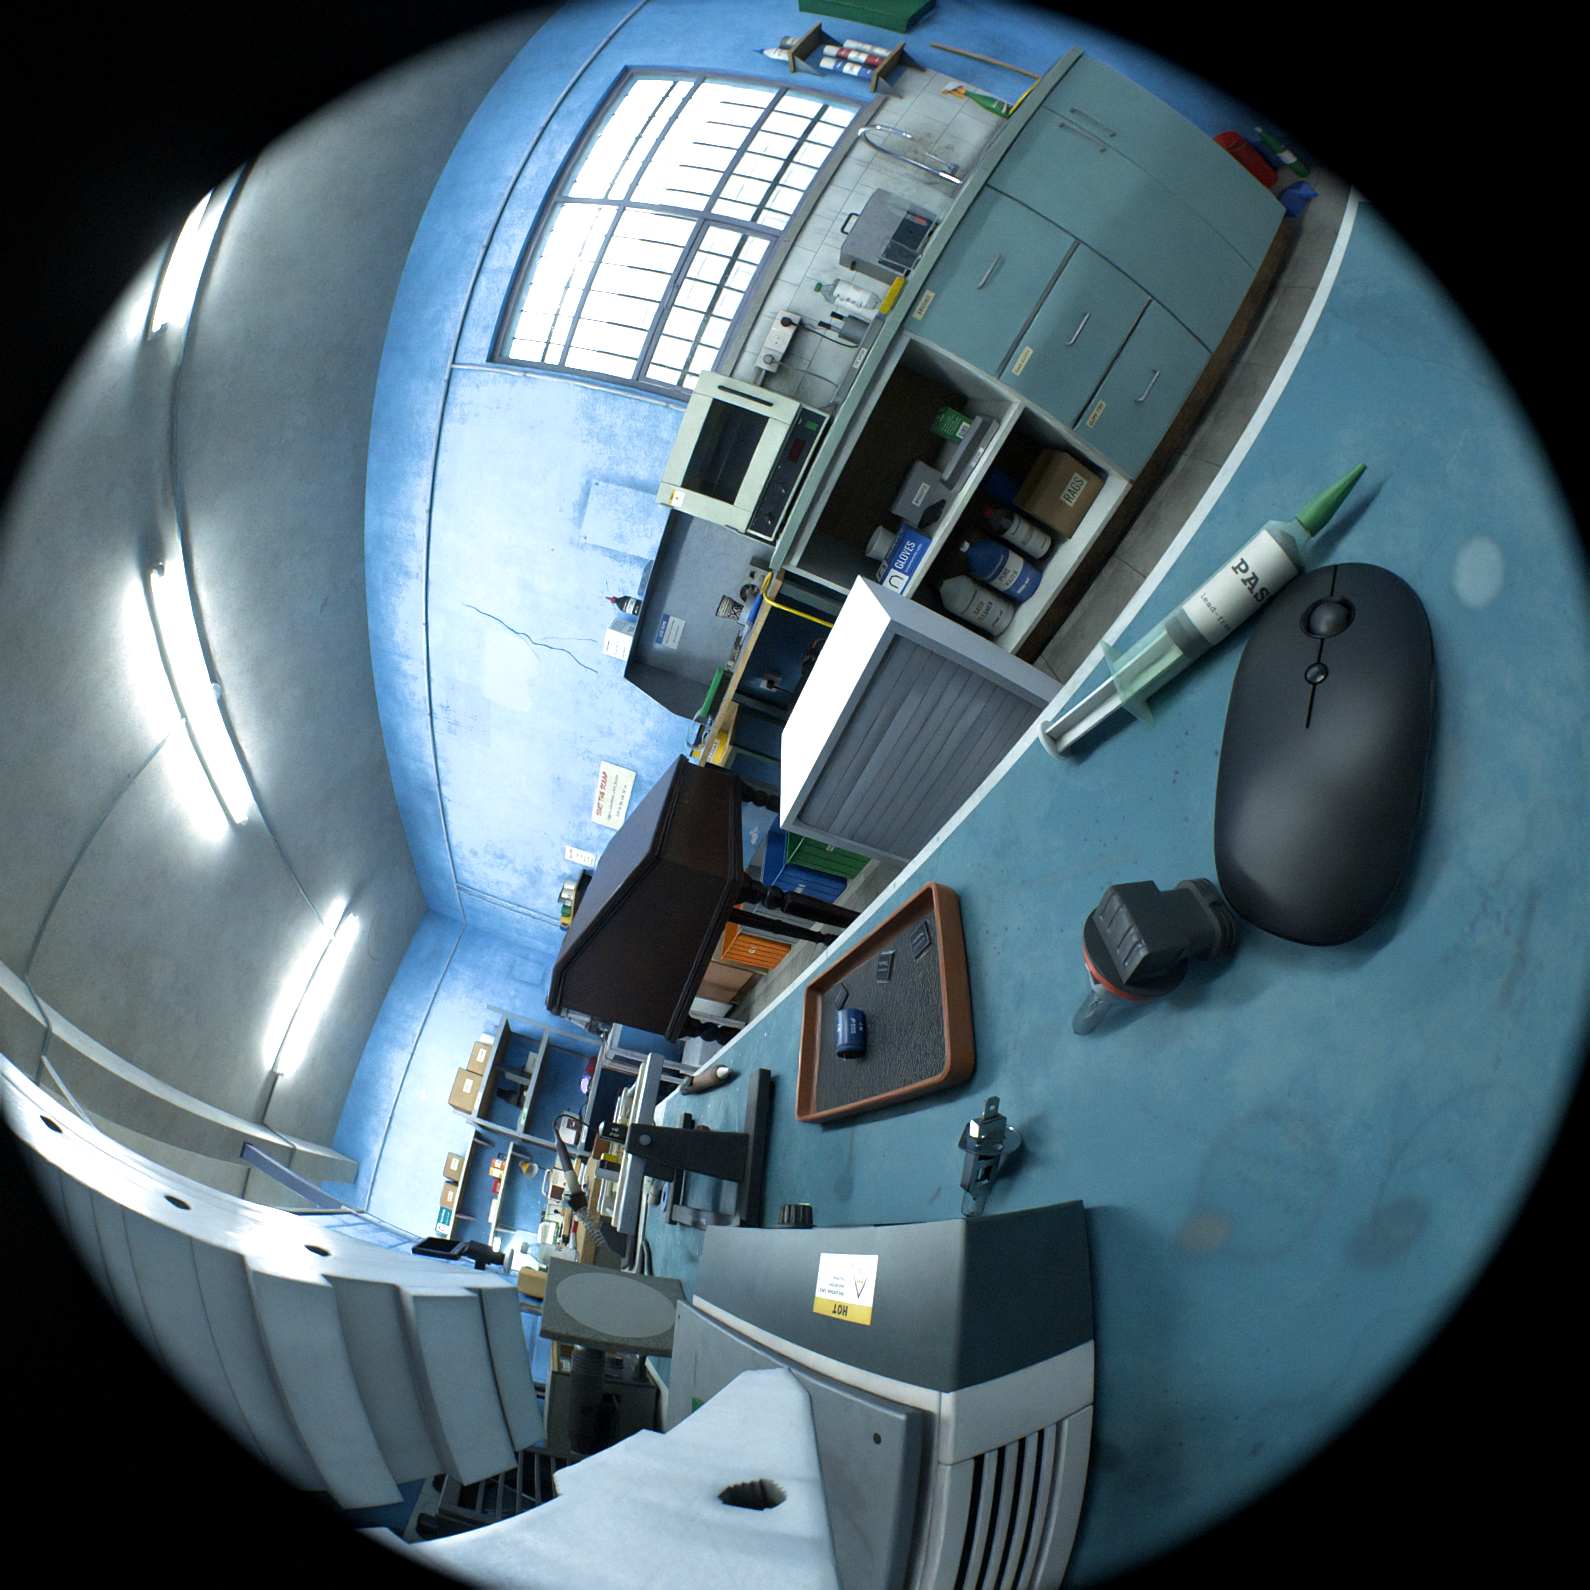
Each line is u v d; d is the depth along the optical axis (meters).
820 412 1.111
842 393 1.014
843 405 0.986
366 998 2.976
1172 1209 0.078
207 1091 1.061
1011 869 0.202
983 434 1.115
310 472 1.124
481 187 0.613
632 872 1.046
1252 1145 0.067
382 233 0.552
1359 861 0.057
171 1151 0.657
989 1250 0.083
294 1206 1.606
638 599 1.989
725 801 1.480
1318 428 0.071
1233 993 0.092
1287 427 0.084
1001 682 0.721
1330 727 0.066
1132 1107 0.107
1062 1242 0.087
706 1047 3.039
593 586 1.946
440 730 2.531
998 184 0.474
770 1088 0.357
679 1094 0.676
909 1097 0.197
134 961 0.714
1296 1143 0.057
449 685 2.312
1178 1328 0.052
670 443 1.530
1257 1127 0.069
